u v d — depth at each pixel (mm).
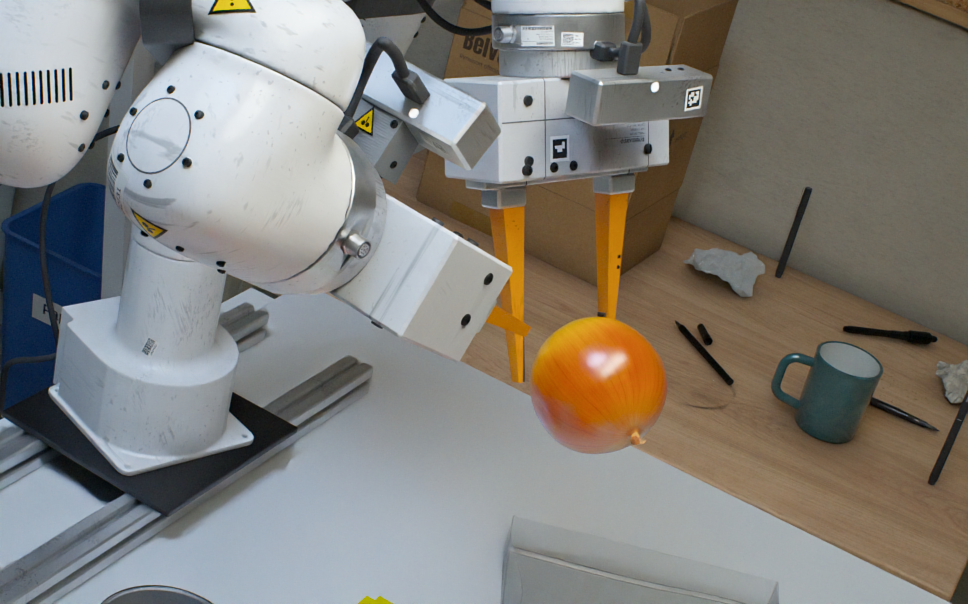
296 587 1259
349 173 691
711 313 2093
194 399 1277
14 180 659
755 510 1509
